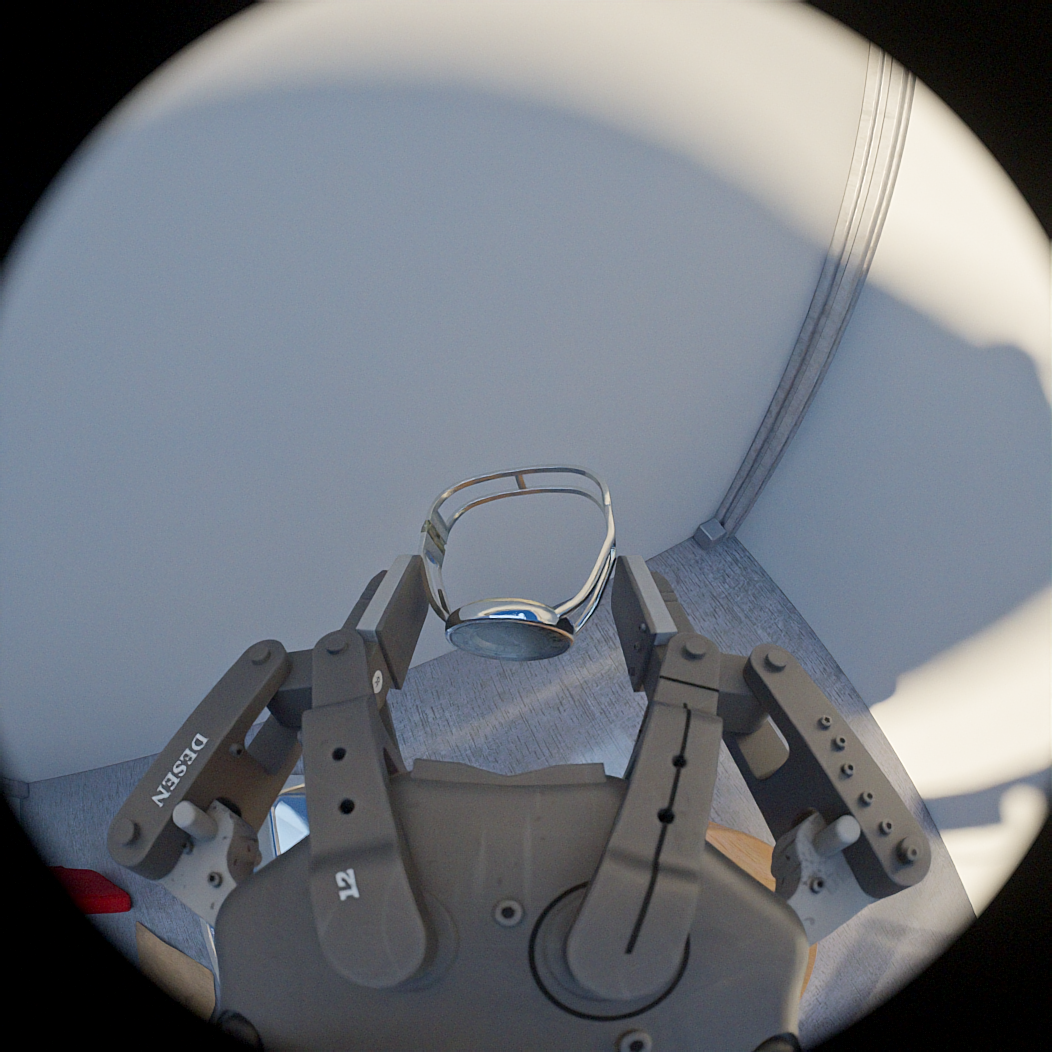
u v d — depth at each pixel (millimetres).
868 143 89
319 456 147
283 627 216
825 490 299
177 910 133
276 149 54
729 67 63
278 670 62
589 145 91
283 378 114
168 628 158
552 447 215
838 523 294
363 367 128
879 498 241
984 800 115
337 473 158
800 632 362
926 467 187
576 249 127
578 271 136
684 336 191
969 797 135
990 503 136
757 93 75
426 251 105
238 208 62
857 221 140
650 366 199
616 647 369
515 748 307
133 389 78
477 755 303
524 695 340
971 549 159
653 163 103
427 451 175
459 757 301
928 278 124
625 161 100
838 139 96
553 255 126
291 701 64
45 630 93
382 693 77
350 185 75
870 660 282
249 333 94
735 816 248
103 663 138
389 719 74
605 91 73
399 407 150
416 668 357
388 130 66
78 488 80
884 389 202
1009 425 106
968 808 132
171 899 139
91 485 84
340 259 93
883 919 122
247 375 104
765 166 112
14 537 60
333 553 193
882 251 146
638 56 60
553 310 147
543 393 182
